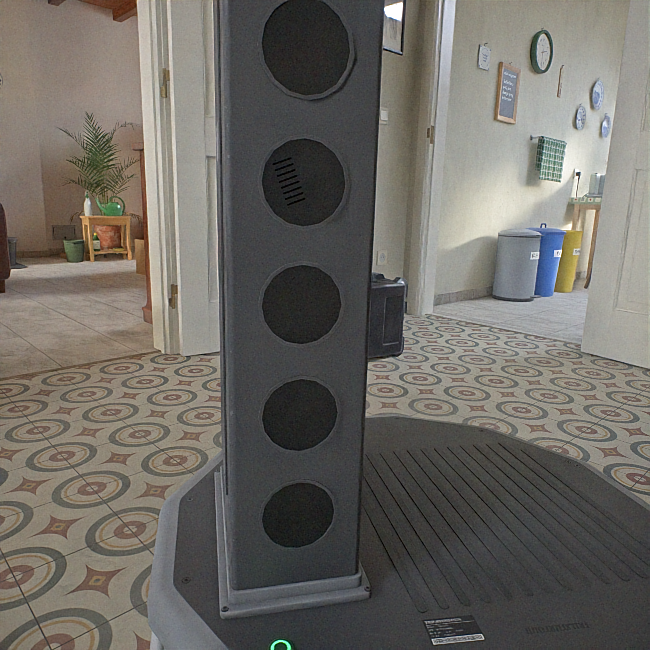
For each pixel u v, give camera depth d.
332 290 0.427
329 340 0.436
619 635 0.457
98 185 5.666
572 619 0.473
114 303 3.235
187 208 2.021
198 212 2.047
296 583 0.482
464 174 3.411
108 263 5.275
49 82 5.651
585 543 0.580
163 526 0.599
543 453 0.797
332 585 0.489
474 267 3.704
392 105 2.829
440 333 2.679
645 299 2.121
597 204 4.369
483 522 0.617
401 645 0.440
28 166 5.451
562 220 4.555
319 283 0.423
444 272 3.459
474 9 3.168
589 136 4.621
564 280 4.118
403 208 3.050
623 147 2.128
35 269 4.687
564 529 0.607
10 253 4.821
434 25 2.773
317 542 0.477
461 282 3.623
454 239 3.469
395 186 2.967
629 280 2.168
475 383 1.921
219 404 1.656
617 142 2.145
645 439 1.481
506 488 0.691
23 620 0.789
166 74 1.918
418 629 0.457
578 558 0.556
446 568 0.534
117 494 1.134
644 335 2.134
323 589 0.487
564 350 2.413
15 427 1.451
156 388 1.783
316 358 0.437
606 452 1.394
